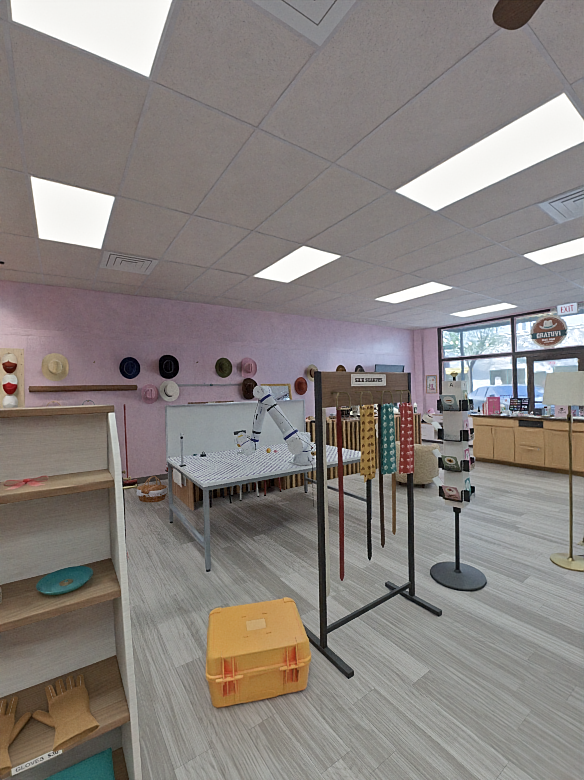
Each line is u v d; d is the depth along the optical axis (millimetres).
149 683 1647
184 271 4455
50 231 3202
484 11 1354
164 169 2372
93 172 2365
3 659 1004
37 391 4687
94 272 4366
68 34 1401
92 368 5096
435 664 1727
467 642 1871
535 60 1573
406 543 3139
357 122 1987
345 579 2570
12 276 4374
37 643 1056
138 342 5477
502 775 1181
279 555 2979
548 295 6020
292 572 2692
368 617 2124
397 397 2220
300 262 4248
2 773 772
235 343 6453
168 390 5586
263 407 3390
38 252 3660
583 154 2257
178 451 3867
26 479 995
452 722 1404
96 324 5134
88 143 2078
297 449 3107
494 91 1762
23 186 2477
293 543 3209
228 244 3667
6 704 970
